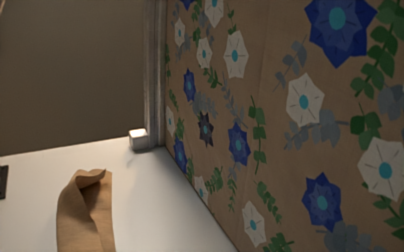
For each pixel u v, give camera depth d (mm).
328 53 200
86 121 1066
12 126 954
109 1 918
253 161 307
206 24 354
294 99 239
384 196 172
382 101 166
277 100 259
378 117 171
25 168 475
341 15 183
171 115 514
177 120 491
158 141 568
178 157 514
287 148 256
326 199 221
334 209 214
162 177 490
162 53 494
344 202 204
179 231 391
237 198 349
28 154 517
